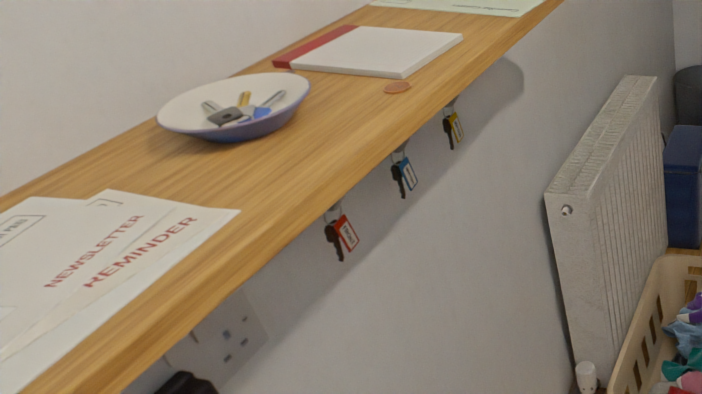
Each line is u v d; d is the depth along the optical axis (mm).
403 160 844
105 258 393
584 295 1479
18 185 475
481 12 773
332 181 478
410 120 565
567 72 1494
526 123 1303
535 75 1326
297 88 561
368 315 874
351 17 774
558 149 1479
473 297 1151
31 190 468
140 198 450
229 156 503
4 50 460
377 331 895
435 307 1033
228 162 495
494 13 769
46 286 373
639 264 1785
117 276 381
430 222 999
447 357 1081
